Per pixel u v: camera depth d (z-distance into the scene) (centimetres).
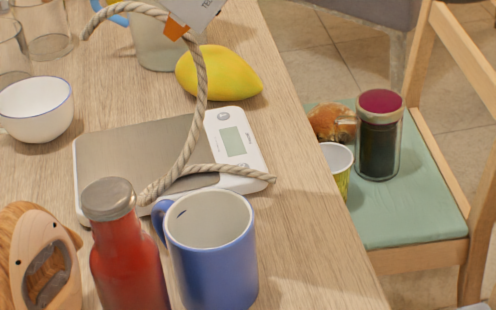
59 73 101.2
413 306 155.7
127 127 84.7
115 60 102.9
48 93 90.8
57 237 59.5
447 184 122.5
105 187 51.9
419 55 133.9
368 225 112.2
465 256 114.4
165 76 98.3
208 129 83.4
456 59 117.2
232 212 64.7
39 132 84.1
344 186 111.7
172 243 58.9
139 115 91.2
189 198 63.6
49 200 79.1
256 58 100.3
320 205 75.1
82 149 81.9
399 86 204.9
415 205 114.9
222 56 88.7
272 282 67.1
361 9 197.8
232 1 115.3
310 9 271.7
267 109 90.0
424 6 129.3
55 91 90.5
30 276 60.5
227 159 78.6
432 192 117.2
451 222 111.4
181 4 53.1
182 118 85.3
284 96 92.1
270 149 83.4
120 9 62.2
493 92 104.3
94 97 95.4
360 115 112.7
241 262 60.1
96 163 79.6
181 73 90.6
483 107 212.5
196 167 76.2
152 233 73.6
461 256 114.3
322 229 72.2
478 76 109.1
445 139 201.7
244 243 59.3
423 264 114.5
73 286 62.5
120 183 52.1
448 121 208.3
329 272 67.5
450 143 200.0
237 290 61.8
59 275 61.3
